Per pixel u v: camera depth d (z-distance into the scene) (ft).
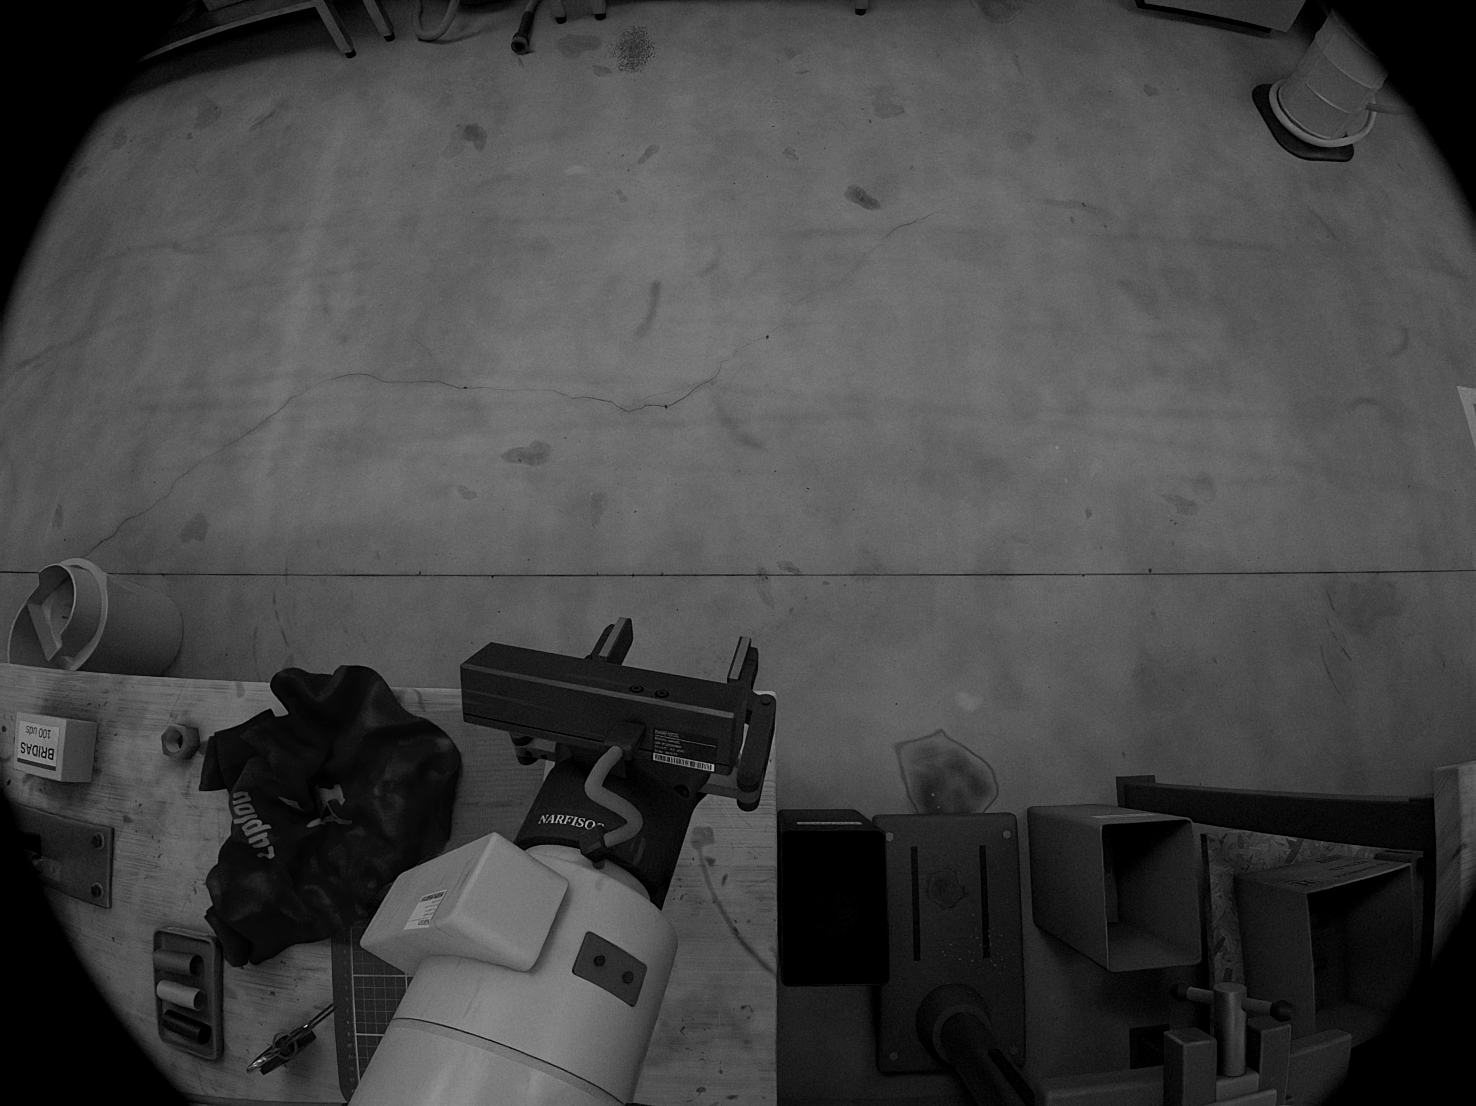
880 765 4.723
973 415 5.428
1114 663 4.888
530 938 0.756
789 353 5.596
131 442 5.487
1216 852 3.916
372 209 6.092
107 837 1.834
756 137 6.228
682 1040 1.722
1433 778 2.129
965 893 4.370
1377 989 3.343
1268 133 6.296
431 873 0.852
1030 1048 4.204
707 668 4.916
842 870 4.362
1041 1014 4.263
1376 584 5.011
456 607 5.057
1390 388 5.488
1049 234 5.903
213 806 1.886
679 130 6.266
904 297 5.729
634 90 6.426
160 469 5.408
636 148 6.212
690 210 6.000
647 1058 1.710
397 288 5.835
